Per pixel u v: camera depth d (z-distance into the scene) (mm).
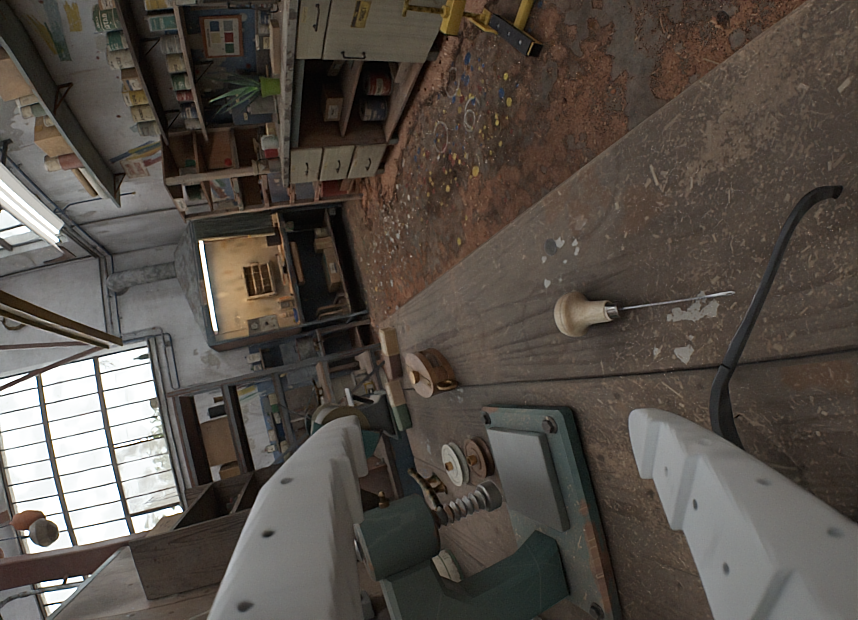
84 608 1075
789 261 179
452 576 788
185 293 4157
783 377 191
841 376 160
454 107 1955
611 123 1137
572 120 1278
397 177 2889
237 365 4590
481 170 1861
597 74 1133
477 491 406
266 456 4475
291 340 4879
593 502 357
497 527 590
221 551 1278
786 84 156
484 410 508
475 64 1703
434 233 2498
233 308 4559
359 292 4825
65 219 3268
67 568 1650
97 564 1726
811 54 139
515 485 444
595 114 1184
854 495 154
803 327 177
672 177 234
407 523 349
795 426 187
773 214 182
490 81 1636
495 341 487
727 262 213
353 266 4847
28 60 1472
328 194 3958
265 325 4085
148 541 1198
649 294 271
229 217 4133
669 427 52
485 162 1815
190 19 1883
